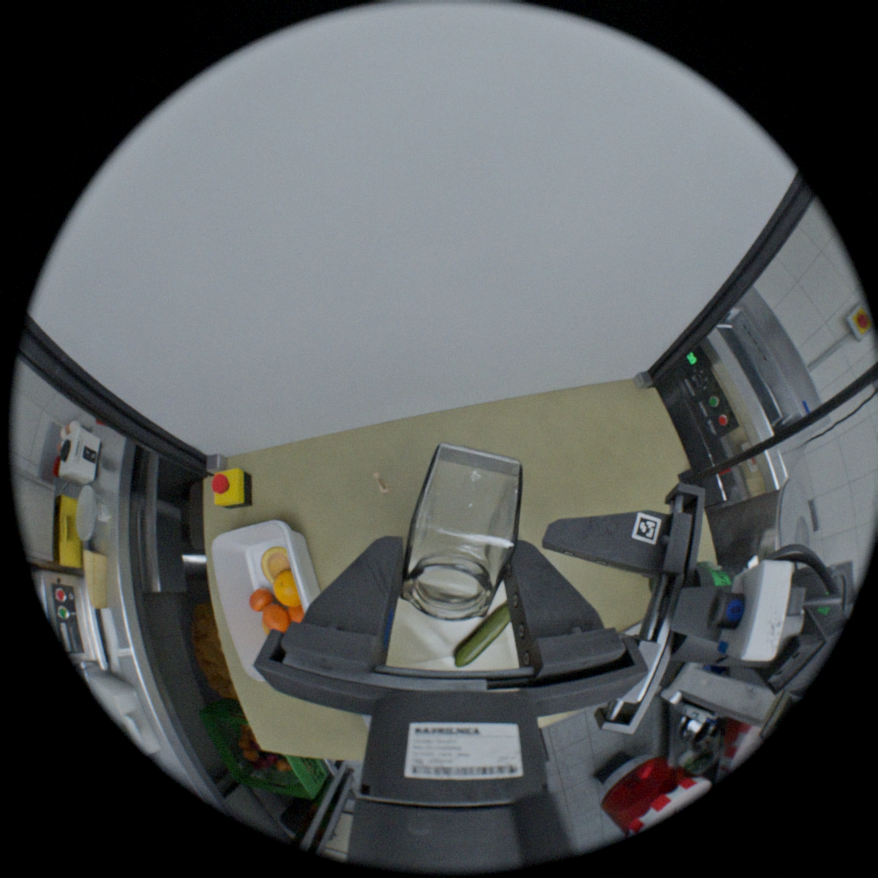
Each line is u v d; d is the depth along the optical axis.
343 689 0.065
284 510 0.496
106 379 0.199
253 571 0.439
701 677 0.201
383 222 0.211
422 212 0.211
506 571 0.147
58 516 0.197
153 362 0.233
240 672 0.342
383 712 0.056
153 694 0.169
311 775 0.474
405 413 0.569
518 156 0.165
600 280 0.330
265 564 0.407
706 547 0.490
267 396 0.395
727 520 0.663
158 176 0.070
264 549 0.460
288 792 0.325
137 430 0.281
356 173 0.158
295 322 0.289
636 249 0.276
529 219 0.234
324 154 0.132
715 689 0.162
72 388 0.135
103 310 0.128
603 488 0.546
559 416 0.608
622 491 0.545
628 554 0.126
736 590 0.064
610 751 0.675
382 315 0.324
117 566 0.255
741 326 0.689
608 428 0.603
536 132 0.140
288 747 0.276
